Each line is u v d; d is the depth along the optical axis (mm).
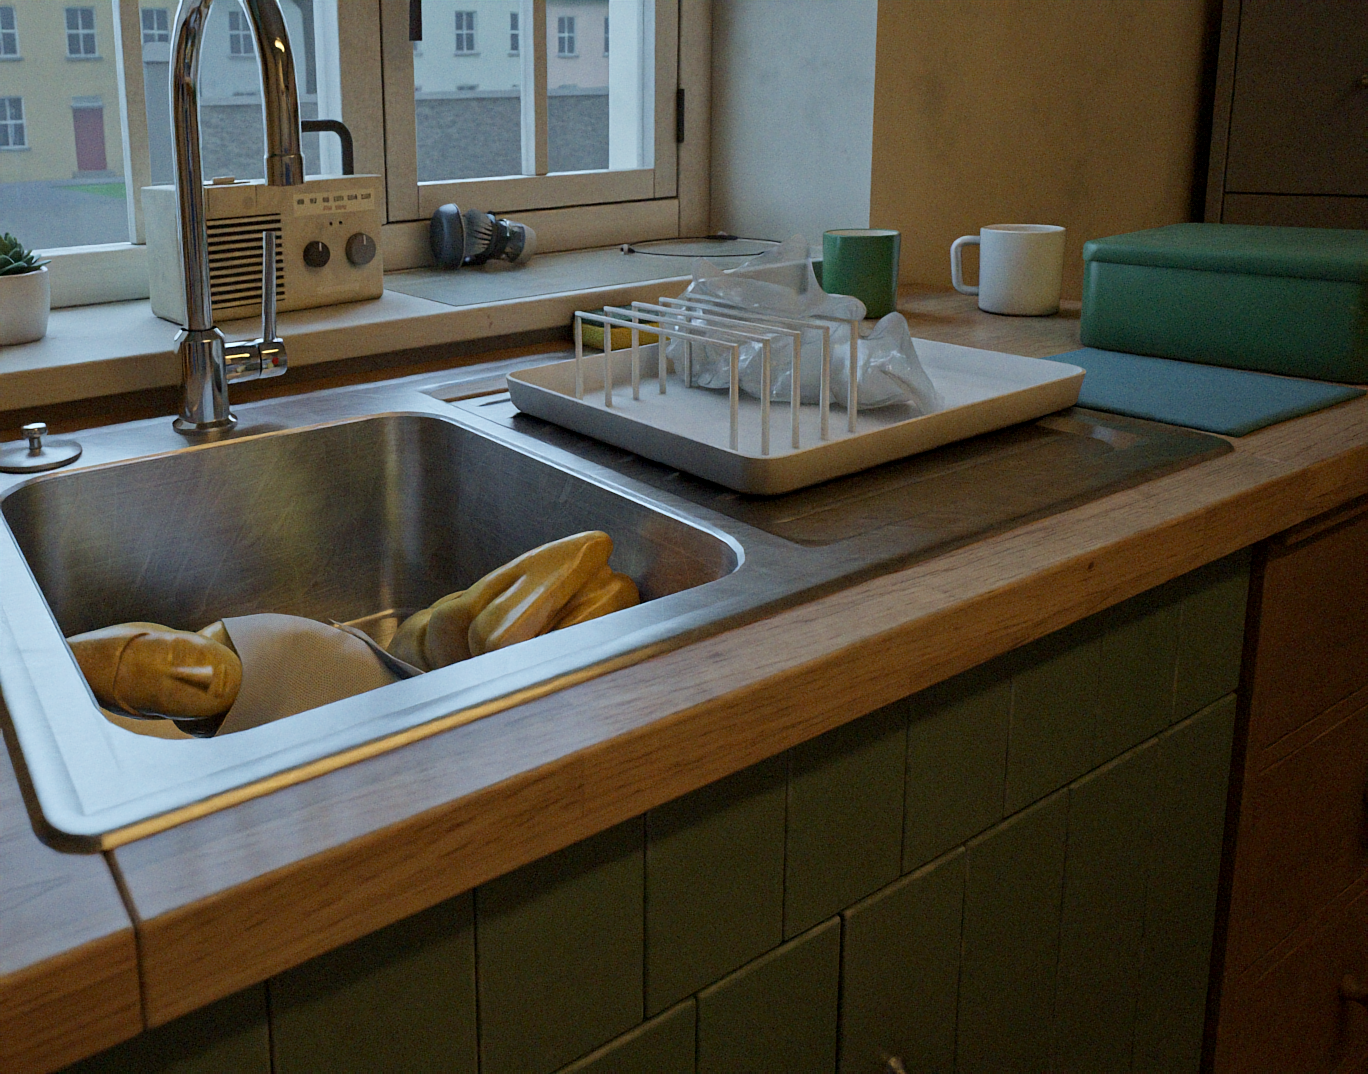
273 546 818
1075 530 571
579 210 1460
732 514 625
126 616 766
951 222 1420
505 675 441
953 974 600
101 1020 309
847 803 533
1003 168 1460
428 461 854
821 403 732
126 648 582
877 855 550
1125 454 682
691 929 488
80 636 585
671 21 1500
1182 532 585
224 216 1002
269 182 631
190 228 802
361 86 1279
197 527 788
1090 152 1556
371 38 1277
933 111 1374
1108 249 958
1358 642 802
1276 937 797
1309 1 1520
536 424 828
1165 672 676
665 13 1493
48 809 362
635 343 855
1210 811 732
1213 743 721
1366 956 894
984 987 618
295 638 671
